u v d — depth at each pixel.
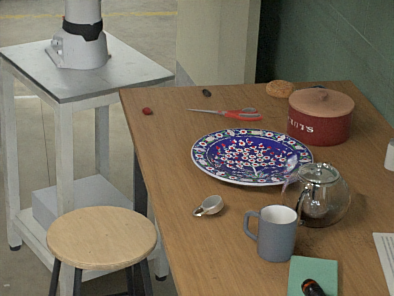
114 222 2.563
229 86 2.697
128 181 3.702
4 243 3.257
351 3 2.778
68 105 2.590
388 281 1.819
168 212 2.035
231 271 1.839
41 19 5.434
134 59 2.861
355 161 2.296
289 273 1.809
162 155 2.282
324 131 2.341
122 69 2.782
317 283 1.728
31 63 2.795
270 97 2.636
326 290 1.760
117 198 3.077
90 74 2.736
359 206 2.094
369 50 2.656
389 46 2.513
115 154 3.910
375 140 2.409
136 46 5.093
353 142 2.393
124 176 3.739
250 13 3.302
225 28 3.561
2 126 3.007
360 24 2.714
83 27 2.719
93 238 2.485
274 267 1.858
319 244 1.943
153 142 2.345
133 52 2.915
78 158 3.863
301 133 2.364
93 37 2.744
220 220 2.014
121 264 2.389
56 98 2.583
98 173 3.295
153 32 5.311
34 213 3.116
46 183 3.659
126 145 3.991
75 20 2.715
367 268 1.869
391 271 1.851
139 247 2.452
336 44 2.924
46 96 2.645
